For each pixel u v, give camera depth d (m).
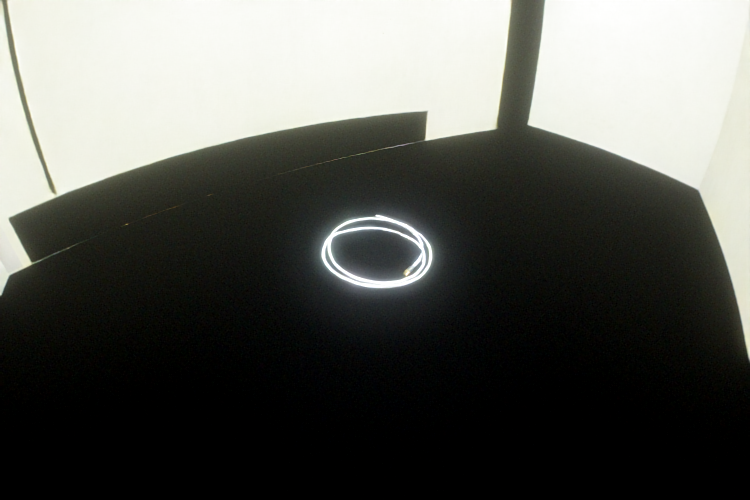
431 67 0.924
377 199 0.644
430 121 1.049
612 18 0.955
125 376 0.283
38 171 0.404
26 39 0.284
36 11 0.271
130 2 0.374
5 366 0.259
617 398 0.251
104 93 0.431
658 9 0.757
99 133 0.459
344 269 0.449
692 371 0.255
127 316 0.359
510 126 1.465
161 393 0.273
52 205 0.448
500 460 0.222
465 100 1.121
